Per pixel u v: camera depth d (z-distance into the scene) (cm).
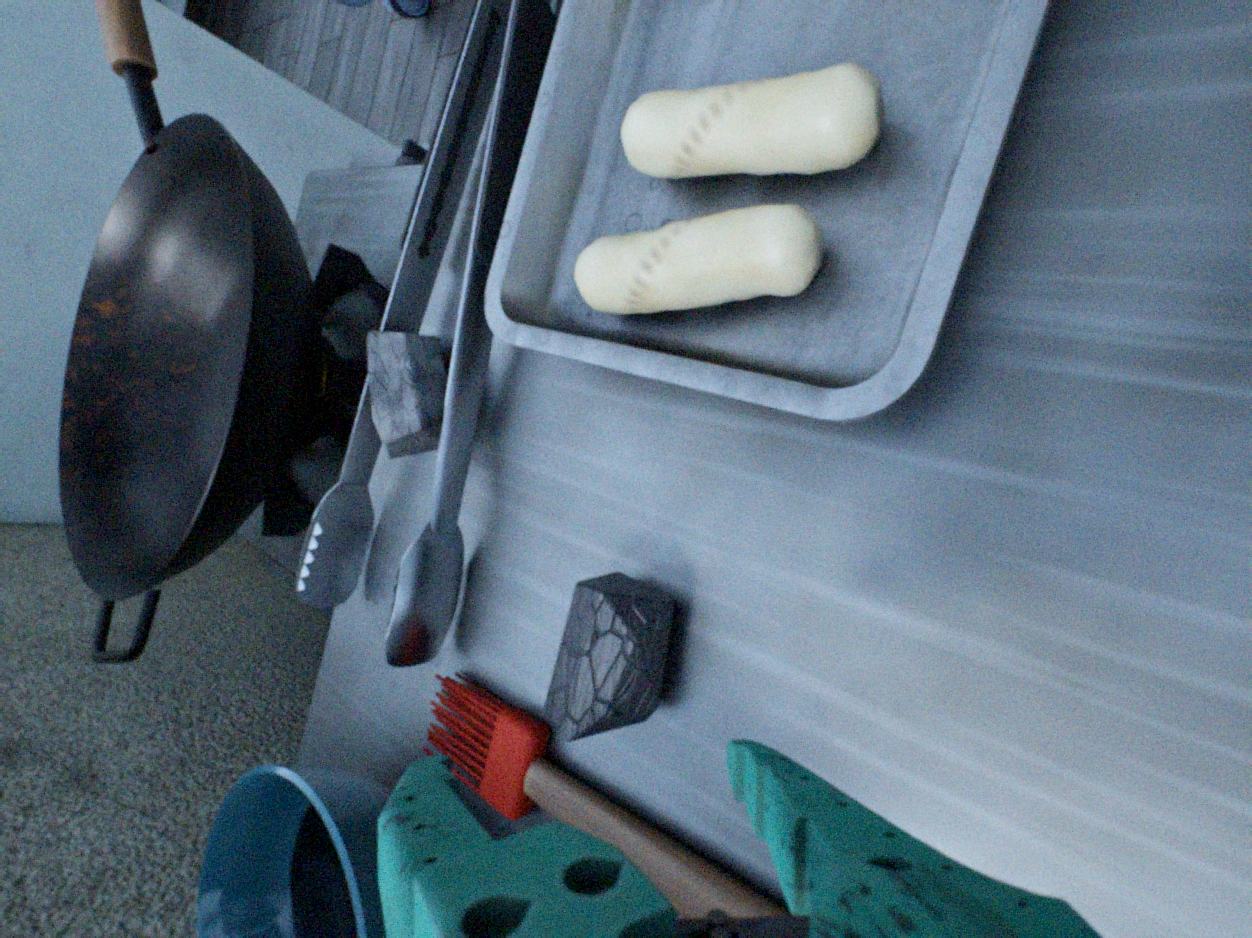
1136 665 14.1
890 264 17.8
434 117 171.4
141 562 46.5
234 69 87.4
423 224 28.5
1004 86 14.1
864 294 18.1
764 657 19.0
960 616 16.2
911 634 16.8
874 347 17.8
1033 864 14.8
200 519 35.7
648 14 23.9
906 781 16.5
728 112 18.5
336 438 54.3
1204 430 13.8
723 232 18.1
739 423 20.3
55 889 33.9
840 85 16.5
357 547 31.0
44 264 77.3
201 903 26.1
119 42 45.4
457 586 26.5
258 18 247.8
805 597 18.5
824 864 6.5
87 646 57.7
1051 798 14.7
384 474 31.3
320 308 50.0
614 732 21.9
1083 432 15.1
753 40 21.2
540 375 25.7
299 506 53.9
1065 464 15.2
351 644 31.4
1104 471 14.8
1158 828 13.6
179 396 55.2
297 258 39.2
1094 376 15.1
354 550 31.0
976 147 14.3
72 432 52.6
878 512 17.6
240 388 33.9
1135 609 14.2
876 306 17.9
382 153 68.3
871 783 17.0
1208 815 13.2
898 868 6.6
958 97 17.2
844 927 5.4
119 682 53.6
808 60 19.9
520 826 23.9
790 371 19.0
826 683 17.9
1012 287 16.3
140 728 48.5
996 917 6.4
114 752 45.2
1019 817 15.0
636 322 22.8
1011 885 7.6
